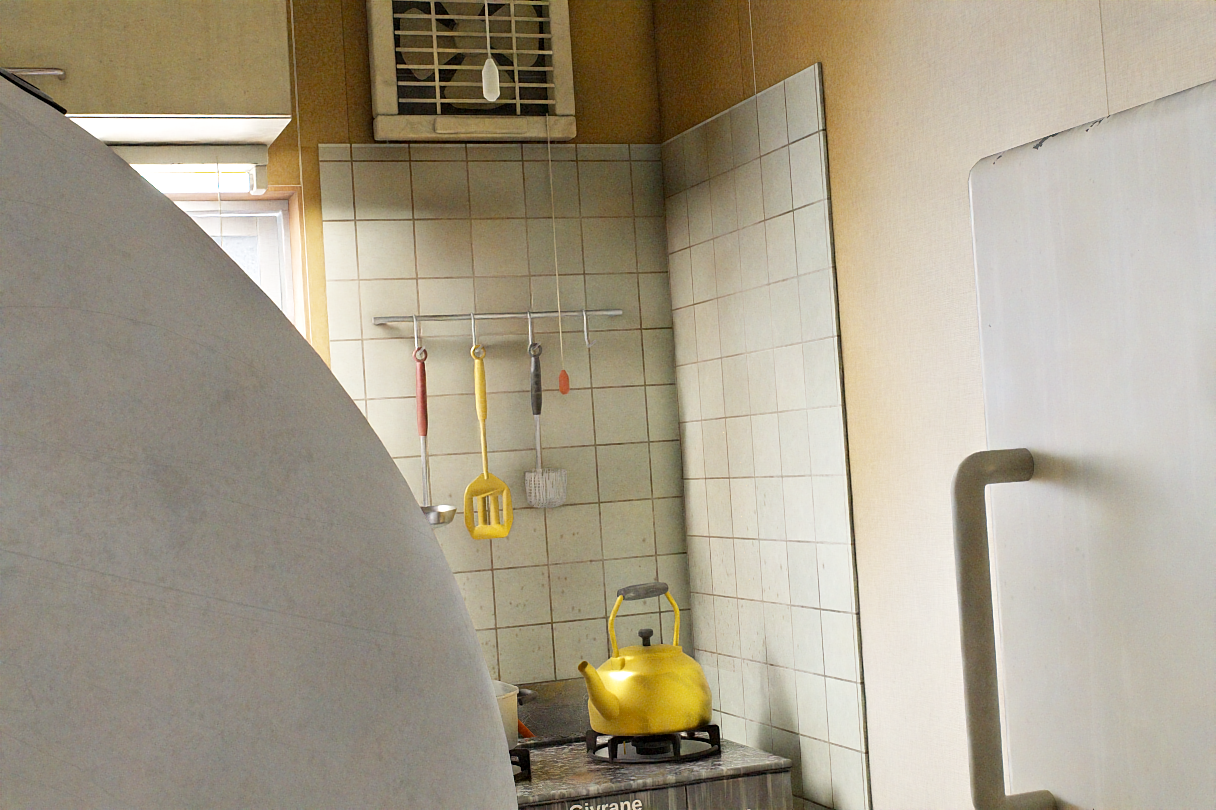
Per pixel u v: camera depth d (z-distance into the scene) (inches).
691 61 114.76
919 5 87.15
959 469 34.72
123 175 5.48
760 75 104.97
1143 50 70.73
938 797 89.36
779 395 104.23
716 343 112.68
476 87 114.84
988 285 36.25
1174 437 30.81
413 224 113.69
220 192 109.94
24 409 4.85
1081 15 74.55
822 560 99.97
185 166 103.49
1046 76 77.23
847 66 94.60
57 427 4.89
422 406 111.27
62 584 4.89
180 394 5.15
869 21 92.04
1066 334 33.74
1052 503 34.47
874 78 91.87
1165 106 30.66
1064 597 34.24
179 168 104.01
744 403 109.04
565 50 116.33
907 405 90.40
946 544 87.41
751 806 98.82
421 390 111.20
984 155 82.32
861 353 94.82
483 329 115.01
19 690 4.85
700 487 116.40
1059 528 34.29
